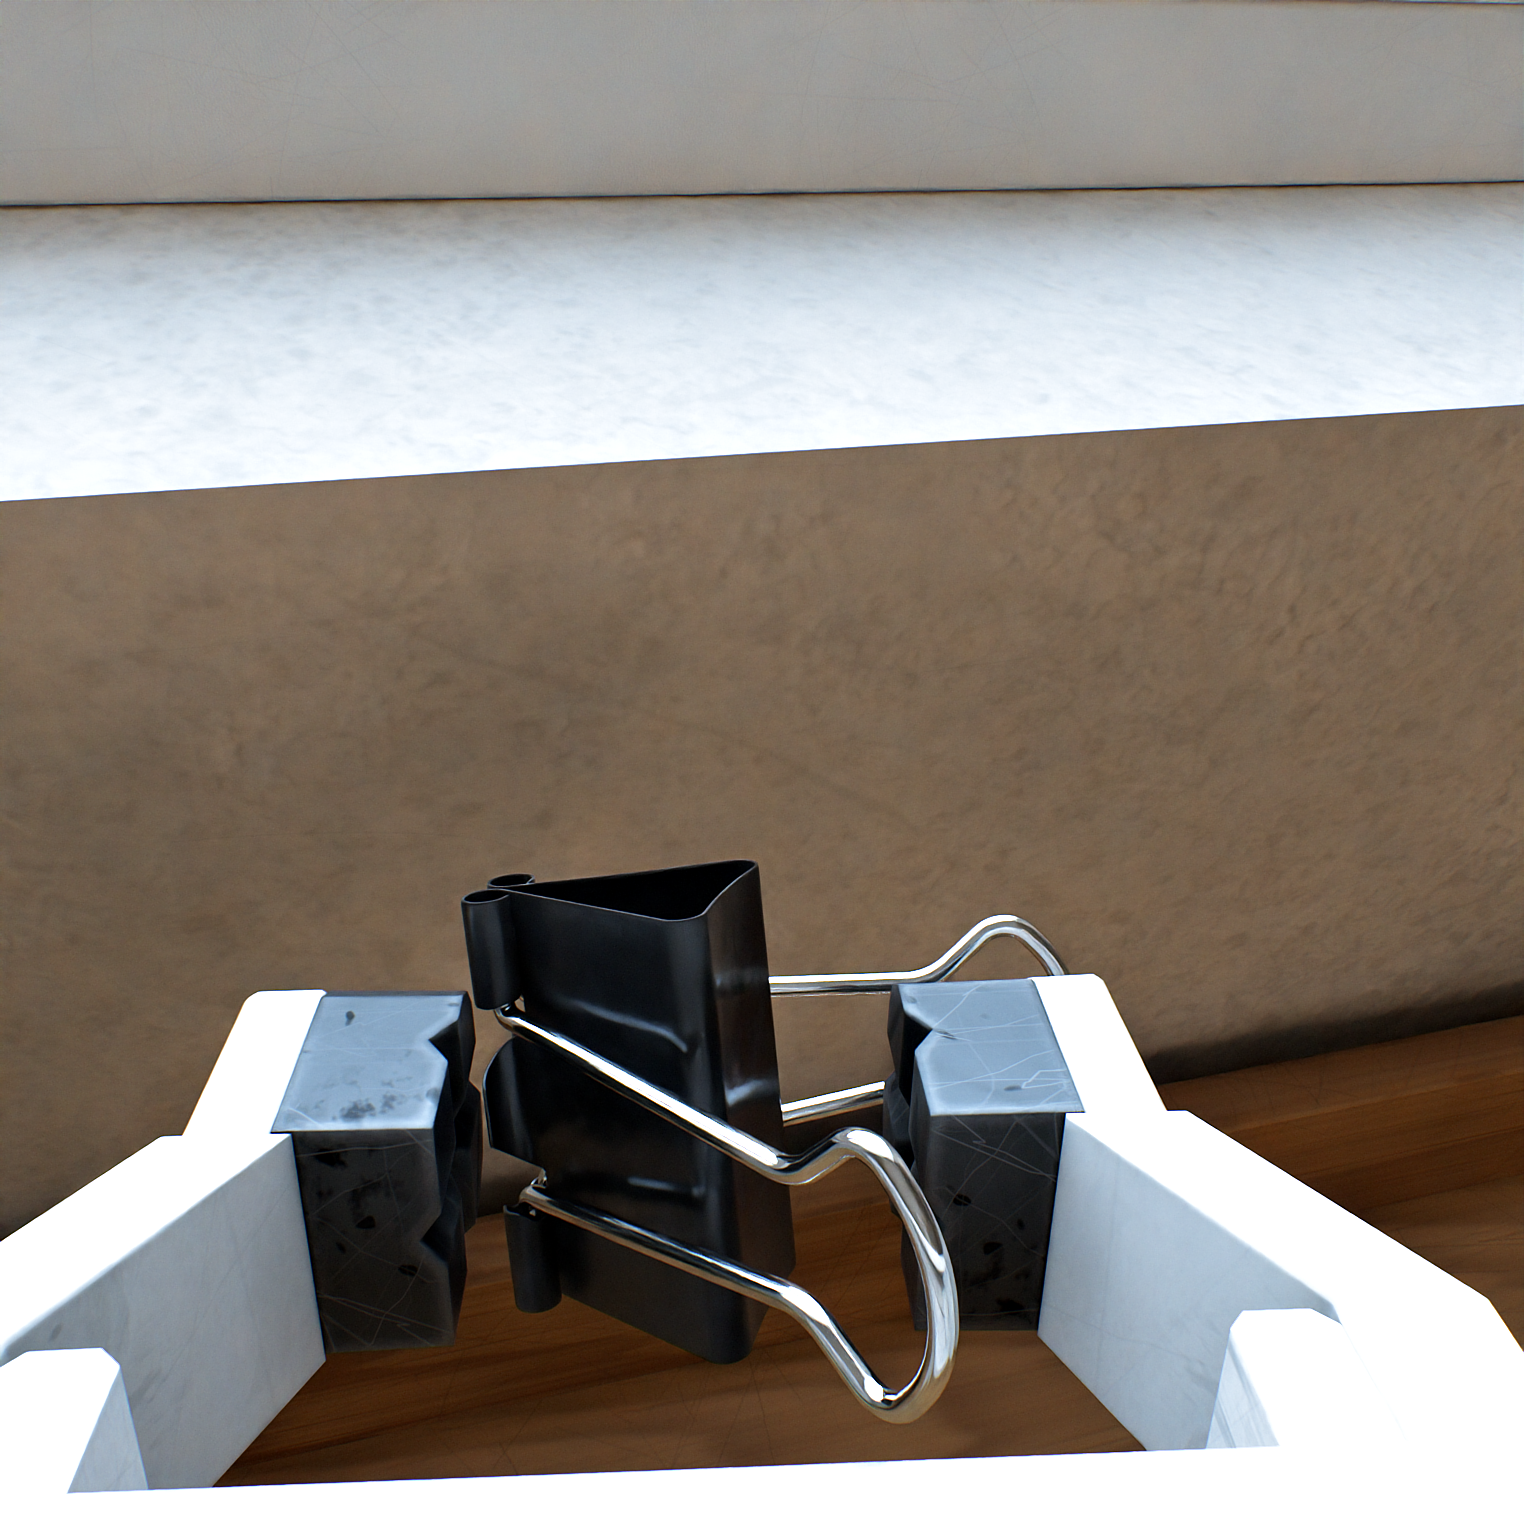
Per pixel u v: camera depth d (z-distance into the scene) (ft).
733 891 0.334
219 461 0.671
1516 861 1.203
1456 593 0.942
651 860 0.912
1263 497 0.836
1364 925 1.209
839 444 0.735
